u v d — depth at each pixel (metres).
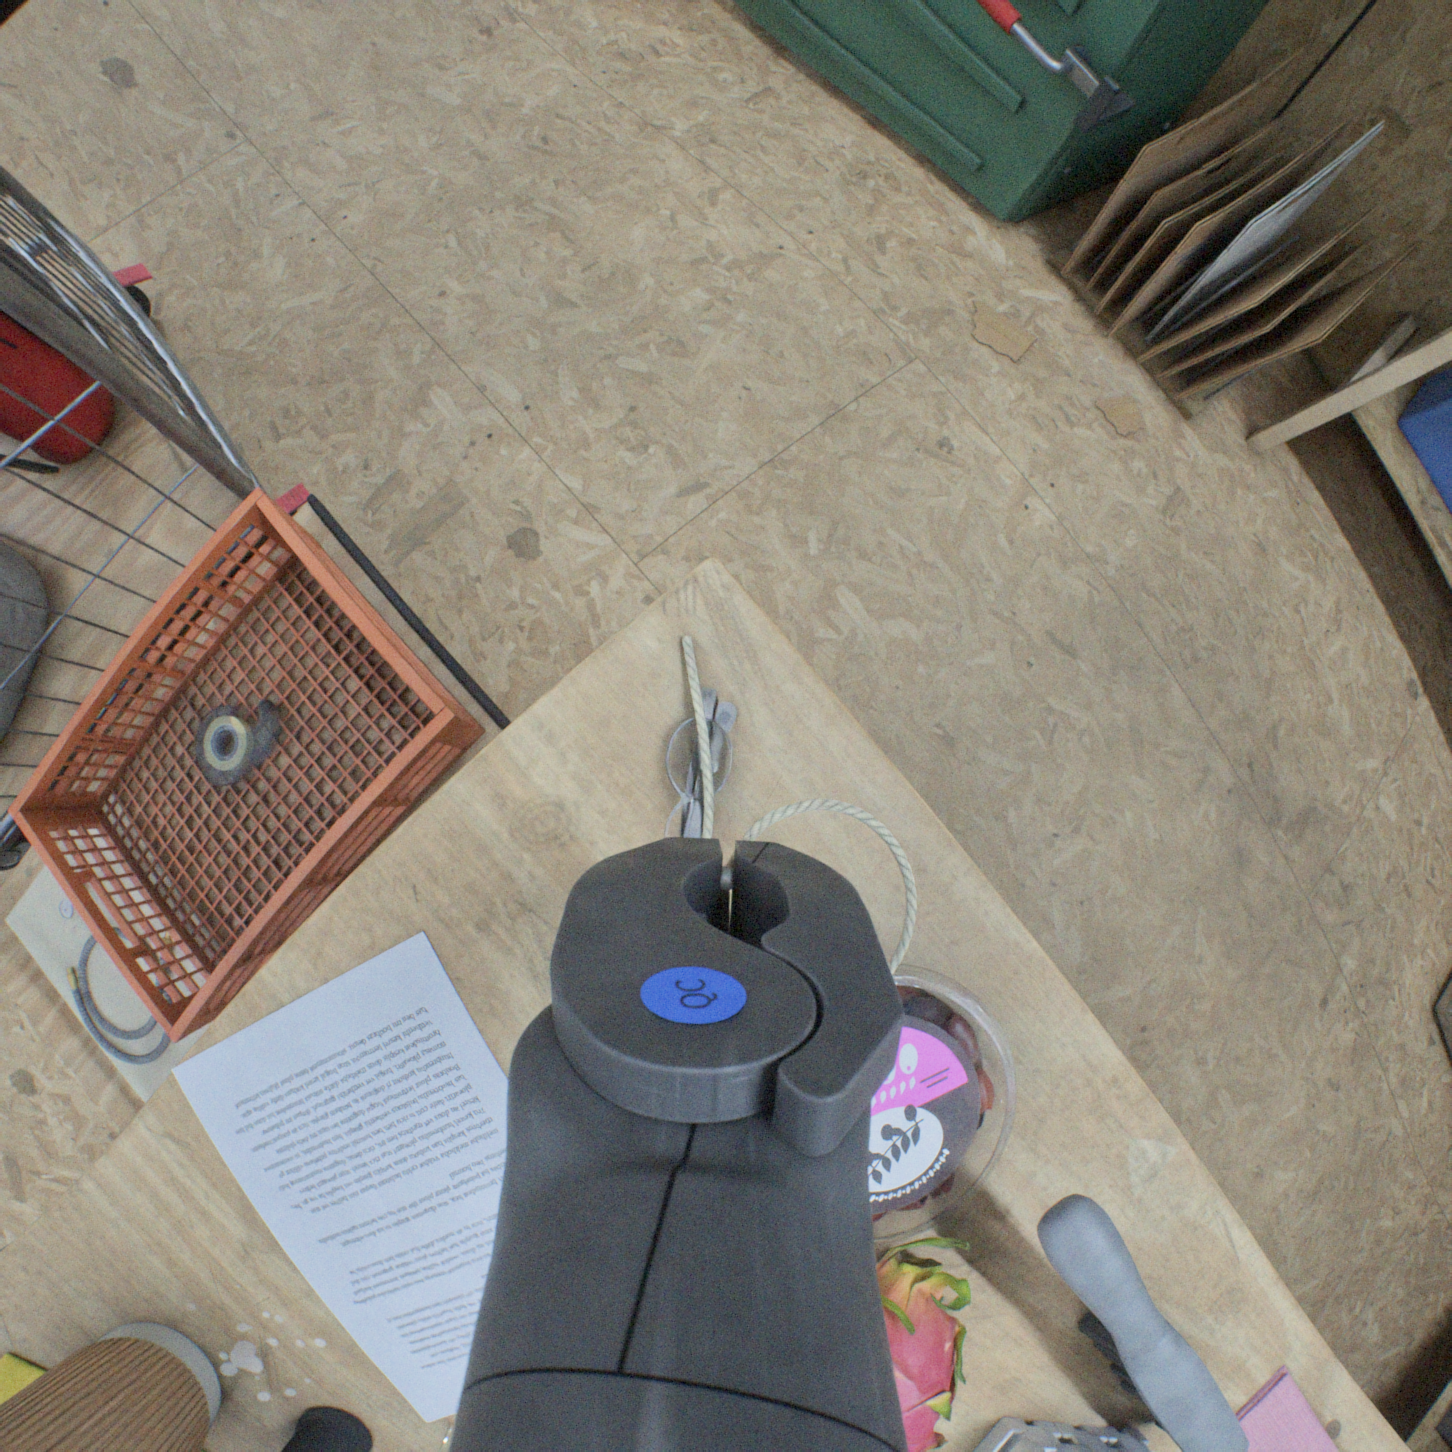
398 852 0.308
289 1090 0.298
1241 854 1.375
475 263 1.138
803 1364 0.086
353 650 0.952
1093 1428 0.363
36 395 0.737
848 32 1.060
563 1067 0.139
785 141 1.227
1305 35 1.002
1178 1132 0.370
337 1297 0.298
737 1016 0.139
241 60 1.045
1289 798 1.398
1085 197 1.339
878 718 1.254
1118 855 1.326
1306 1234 1.447
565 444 1.172
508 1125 0.131
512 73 1.133
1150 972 1.340
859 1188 0.127
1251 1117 1.394
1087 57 0.823
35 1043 1.004
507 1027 0.316
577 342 1.172
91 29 1.005
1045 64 0.826
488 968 0.315
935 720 1.269
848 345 1.246
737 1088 0.127
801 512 1.233
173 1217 0.285
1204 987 1.363
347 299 1.100
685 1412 0.075
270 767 0.943
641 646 0.324
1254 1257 0.385
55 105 0.996
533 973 0.318
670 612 0.326
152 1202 0.283
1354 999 1.445
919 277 1.269
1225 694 1.368
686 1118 0.127
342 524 1.114
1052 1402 0.362
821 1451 0.074
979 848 1.282
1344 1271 1.484
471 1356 0.094
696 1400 0.077
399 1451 0.301
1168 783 1.344
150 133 1.020
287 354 1.084
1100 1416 0.369
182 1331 0.283
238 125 1.046
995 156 1.110
